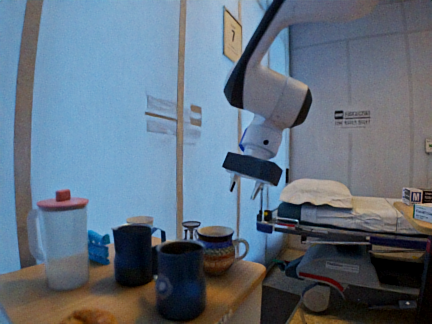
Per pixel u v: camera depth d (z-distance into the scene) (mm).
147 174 848
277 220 1591
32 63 499
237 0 1437
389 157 2118
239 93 437
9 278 416
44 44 520
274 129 513
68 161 598
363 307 1460
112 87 707
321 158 2463
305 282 1868
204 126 1157
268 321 1066
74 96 603
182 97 1000
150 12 819
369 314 1375
